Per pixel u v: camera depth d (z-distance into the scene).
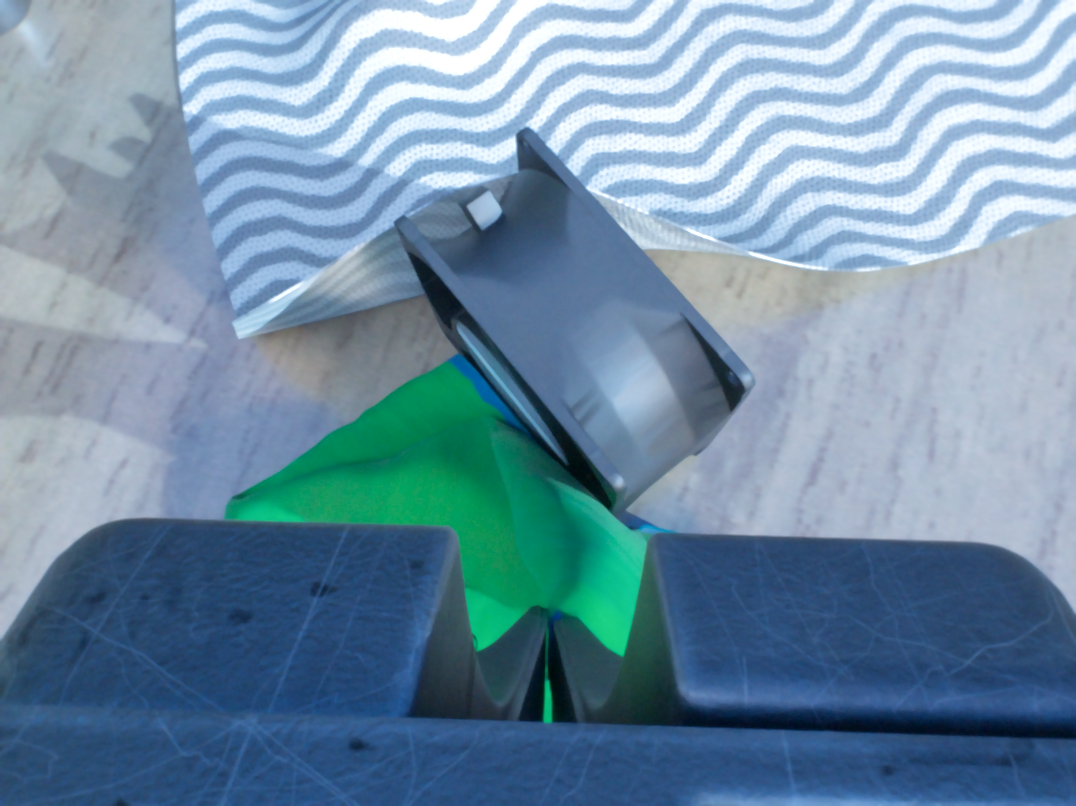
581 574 0.145
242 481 0.254
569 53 0.286
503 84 0.284
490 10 0.283
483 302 0.180
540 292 0.180
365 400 0.259
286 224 0.274
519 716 0.082
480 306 0.180
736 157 0.274
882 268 0.251
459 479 0.242
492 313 0.180
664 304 0.179
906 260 0.255
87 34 0.297
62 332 0.269
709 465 0.250
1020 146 0.271
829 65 0.281
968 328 0.258
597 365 0.179
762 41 0.285
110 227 0.277
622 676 0.053
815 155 0.273
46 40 0.297
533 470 0.195
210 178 0.279
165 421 0.260
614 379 0.180
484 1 0.281
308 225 0.274
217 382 0.262
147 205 0.279
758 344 0.259
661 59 0.284
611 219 0.184
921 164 0.271
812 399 0.254
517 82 0.284
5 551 0.251
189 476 0.255
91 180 0.282
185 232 0.276
